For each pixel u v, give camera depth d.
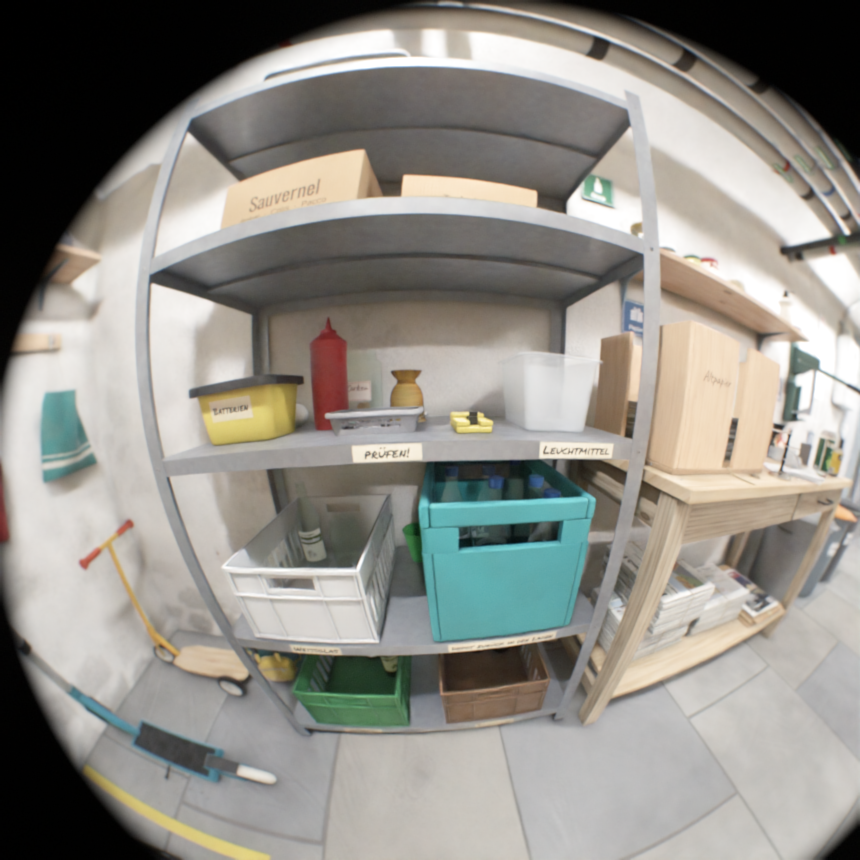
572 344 0.770
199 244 0.198
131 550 0.658
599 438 0.463
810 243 0.519
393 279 0.544
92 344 0.366
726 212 0.621
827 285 0.752
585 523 0.477
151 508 0.664
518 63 0.250
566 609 0.550
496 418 0.721
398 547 0.880
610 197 0.584
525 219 0.288
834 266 0.616
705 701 0.734
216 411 0.367
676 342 0.422
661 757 0.580
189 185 0.295
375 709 0.606
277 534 0.599
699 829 0.326
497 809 0.491
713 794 0.410
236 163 0.235
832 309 0.852
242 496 0.740
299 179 0.255
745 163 0.392
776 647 0.867
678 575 0.753
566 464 0.907
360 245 0.366
